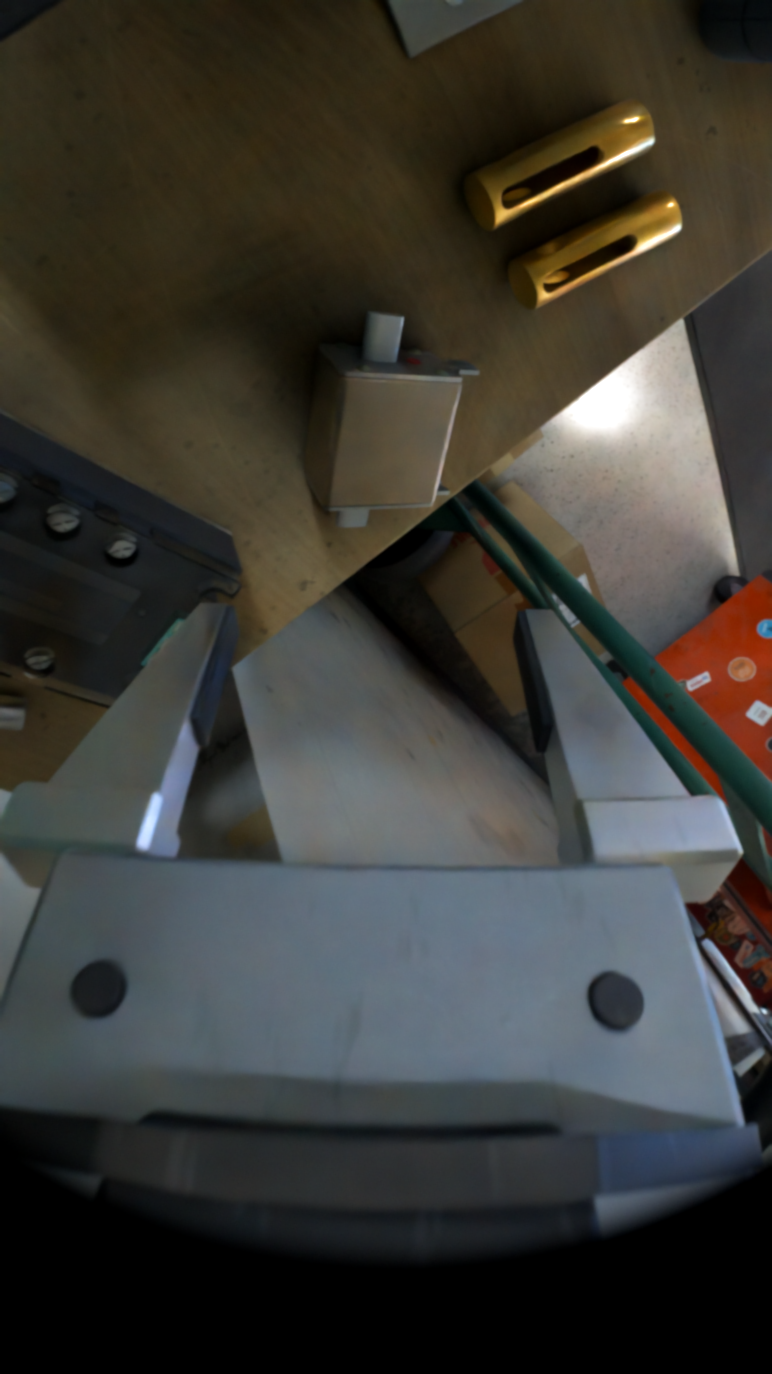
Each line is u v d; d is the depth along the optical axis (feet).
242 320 0.663
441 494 0.813
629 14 0.620
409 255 0.691
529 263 0.699
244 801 1.621
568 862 0.330
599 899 0.249
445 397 0.697
